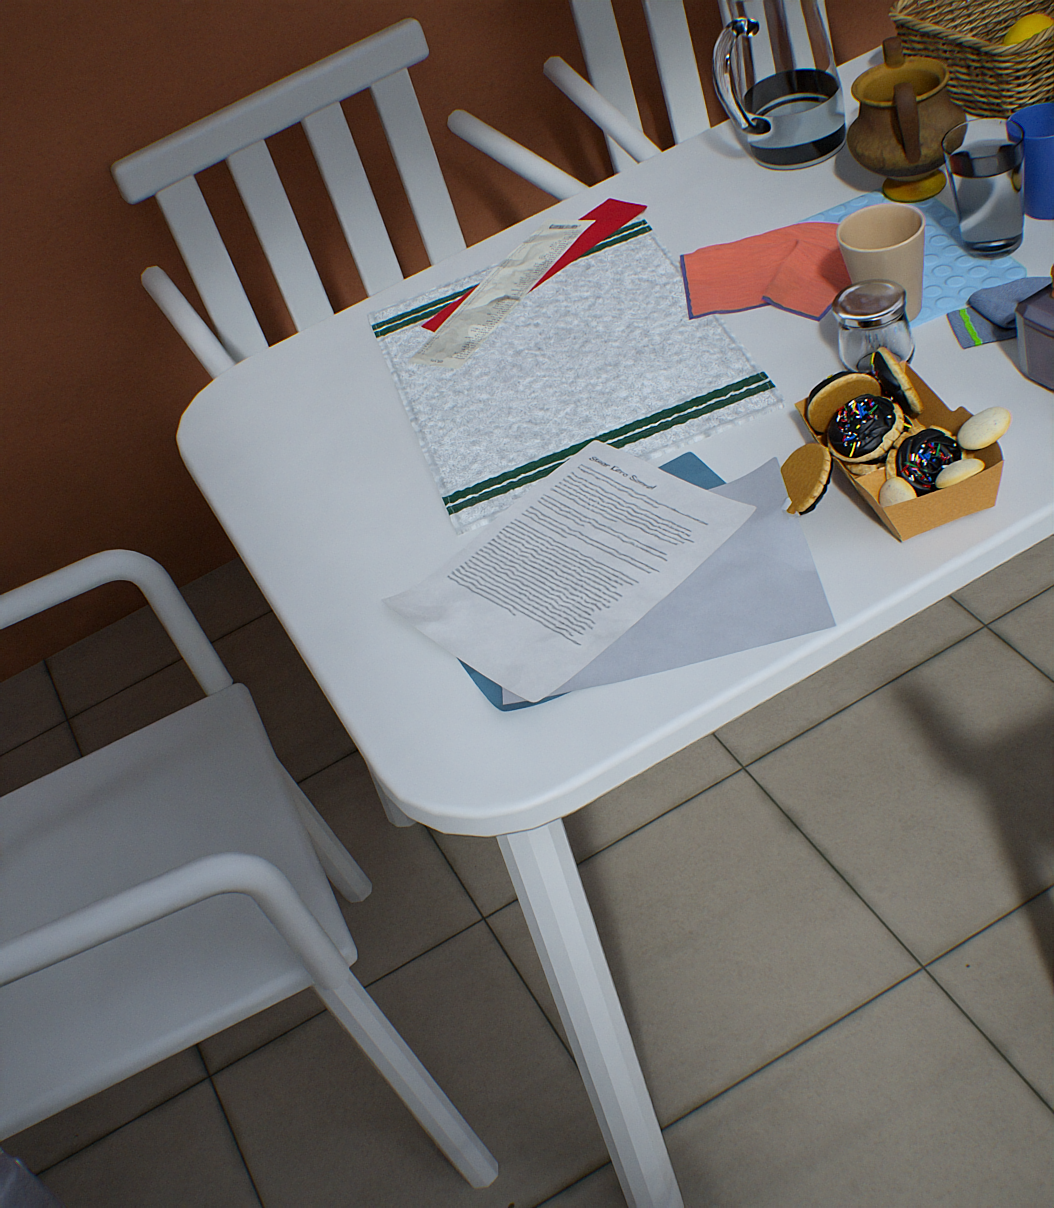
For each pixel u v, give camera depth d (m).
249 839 1.762
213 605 2.802
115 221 2.477
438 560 1.551
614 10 2.656
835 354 1.622
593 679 1.377
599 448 1.603
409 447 1.700
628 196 1.963
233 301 2.368
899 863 2.044
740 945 2.019
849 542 1.419
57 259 2.468
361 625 1.511
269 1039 2.103
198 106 2.442
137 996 1.643
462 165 2.682
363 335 1.889
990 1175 1.721
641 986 2.014
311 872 1.704
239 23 2.404
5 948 1.418
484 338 1.806
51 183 2.405
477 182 2.710
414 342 1.840
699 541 1.465
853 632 1.354
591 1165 1.854
